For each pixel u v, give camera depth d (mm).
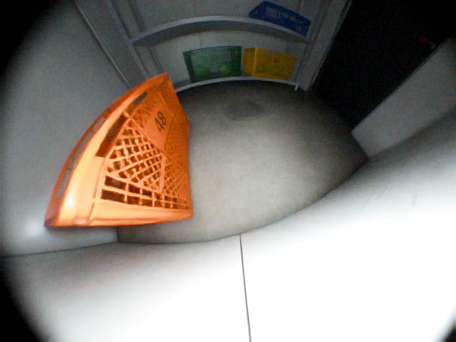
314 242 84
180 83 632
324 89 722
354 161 417
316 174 356
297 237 120
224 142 398
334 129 537
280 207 302
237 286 54
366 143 436
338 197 191
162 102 179
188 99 599
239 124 448
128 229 218
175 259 118
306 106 632
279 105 569
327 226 101
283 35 285
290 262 69
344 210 109
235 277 69
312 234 105
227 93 622
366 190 106
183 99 608
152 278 52
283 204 306
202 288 52
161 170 175
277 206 304
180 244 224
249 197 314
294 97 692
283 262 74
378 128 280
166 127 211
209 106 527
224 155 372
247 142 402
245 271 77
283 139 421
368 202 73
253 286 51
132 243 192
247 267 85
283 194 320
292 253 84
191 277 69
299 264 60
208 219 280
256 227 276
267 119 478
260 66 603
